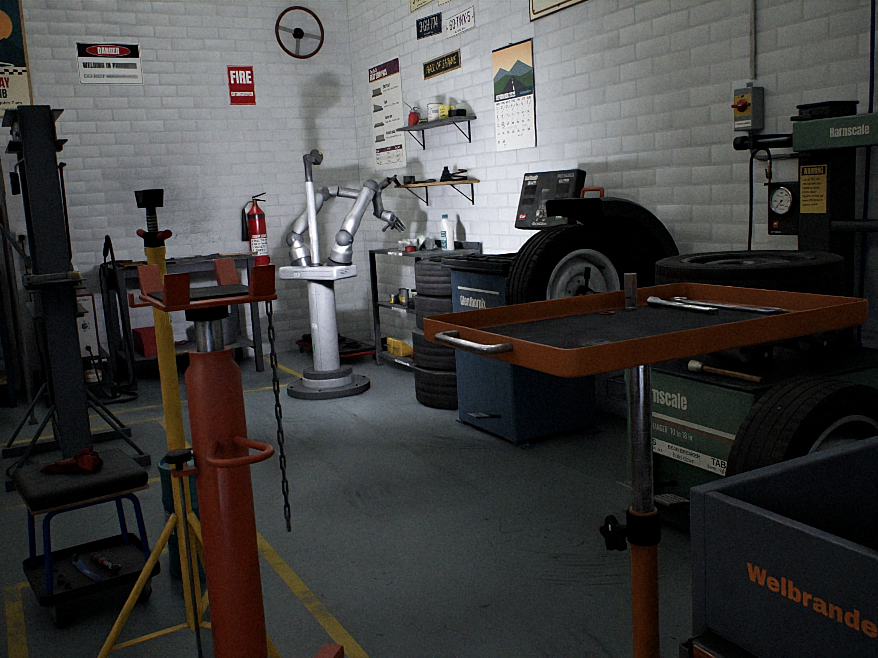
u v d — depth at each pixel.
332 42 7.070
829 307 1.195
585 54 4.484
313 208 5.414
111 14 6.269
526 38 4.927
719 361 3.057
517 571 2.818
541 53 4.818
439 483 3.711
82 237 6.341
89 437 4.080
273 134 6.924
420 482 3.738
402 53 6.318
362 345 6.566
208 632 2.536
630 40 4.171
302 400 5.390
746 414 2.673
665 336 1.059
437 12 5.790
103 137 6.334
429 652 2.354
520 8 4.942
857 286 3.246
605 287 3.966
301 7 6.832
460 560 2.927
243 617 1.669
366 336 7.498
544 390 4.204
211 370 1.596
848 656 0.728
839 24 3.178
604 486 3.557
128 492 2.677
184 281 1.456
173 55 6.500
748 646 0.829
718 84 3.722
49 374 4.592
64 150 6.223
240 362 6.795
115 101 6.345
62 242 3.933
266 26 6.803
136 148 6.449
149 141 6.488
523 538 3.080
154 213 2.207
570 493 3.499
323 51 7.043
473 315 1.366
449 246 5.687
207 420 1.603
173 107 6.542
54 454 4.506
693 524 0.876
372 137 6.969
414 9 6.060
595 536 3.060
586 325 1.339
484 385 4.346
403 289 5.972
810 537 0.748
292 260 5.572
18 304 5.071
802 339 2.763
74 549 2.937
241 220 6.877
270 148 6.924
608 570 2.787
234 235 6.864
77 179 6.283
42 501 2.534
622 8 4.195
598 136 4.471
